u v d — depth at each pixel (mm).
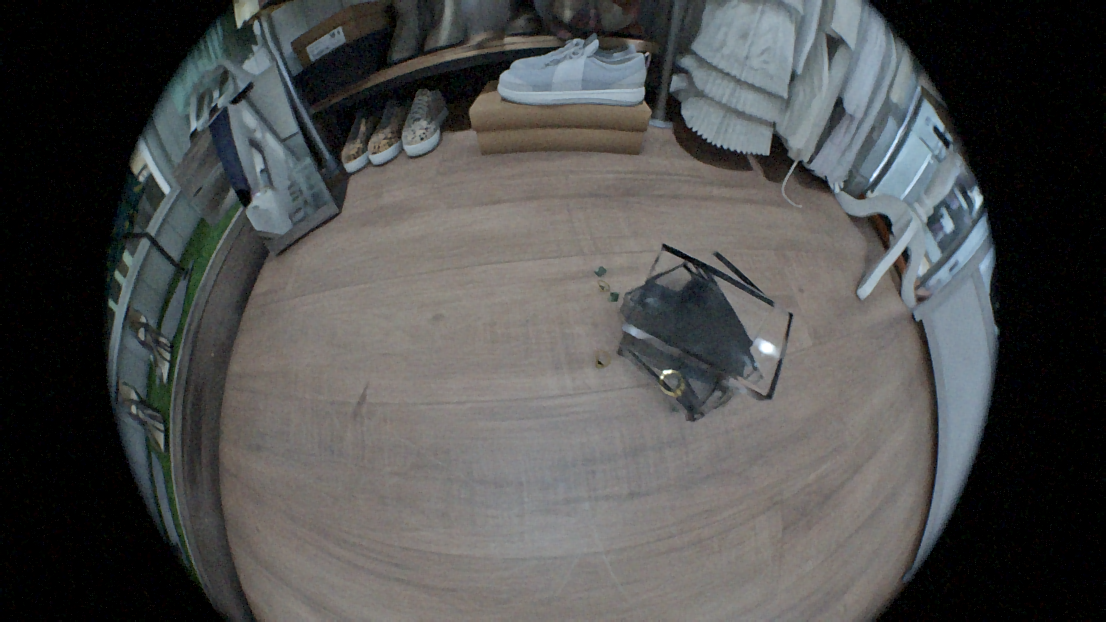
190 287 245
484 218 430
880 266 300
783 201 462
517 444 285
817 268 380
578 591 203
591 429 290
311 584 160
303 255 429
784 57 208
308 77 292
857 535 143
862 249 412
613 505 251
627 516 244
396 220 443
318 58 276
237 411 279
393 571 205
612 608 188
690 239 403
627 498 254
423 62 402
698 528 228
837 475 217
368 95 440
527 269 383
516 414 300
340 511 235
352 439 282
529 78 366
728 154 532
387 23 354
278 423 281
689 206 437
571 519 246
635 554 222
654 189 455
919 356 260
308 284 394
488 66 601
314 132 438
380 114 573
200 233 350
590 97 393
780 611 124
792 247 401
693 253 390
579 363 324
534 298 363
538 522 246
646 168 485
